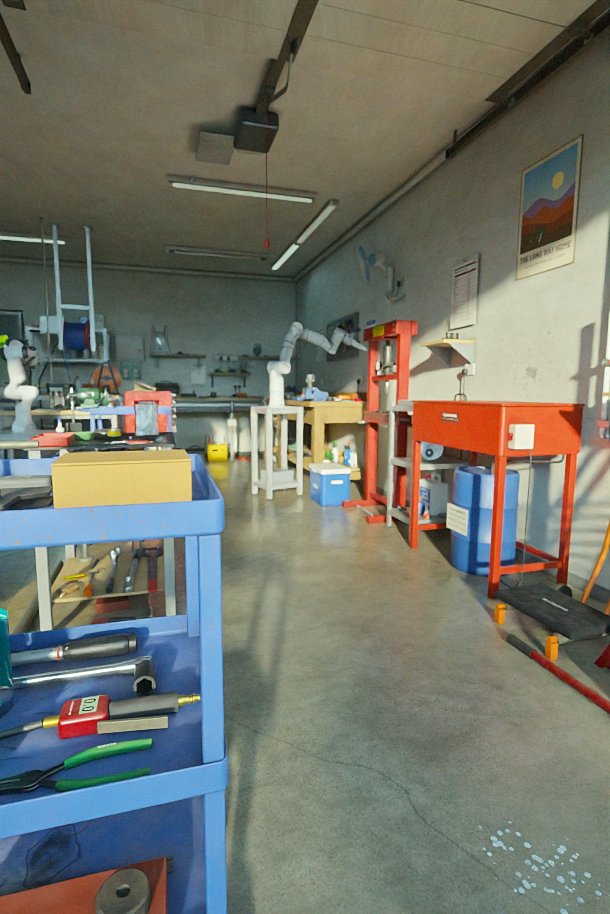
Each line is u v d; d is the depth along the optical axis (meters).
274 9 2.086
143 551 2.582
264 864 1.049
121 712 0.704
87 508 0.513
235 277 7.246
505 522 2.661
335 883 1.009
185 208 4.671
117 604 2.243
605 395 1.996
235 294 7.276
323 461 5.102
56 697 0.771
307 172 3.888
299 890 0.995
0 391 6.029
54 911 0.718
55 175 3.970
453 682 1.711
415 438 3.053
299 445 4.639
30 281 6.525
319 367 6.553
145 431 2.411
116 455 0.615
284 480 4.652
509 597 2.109
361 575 2.704
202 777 0.587
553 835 1.122
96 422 5.369
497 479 2.333
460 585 2.572
